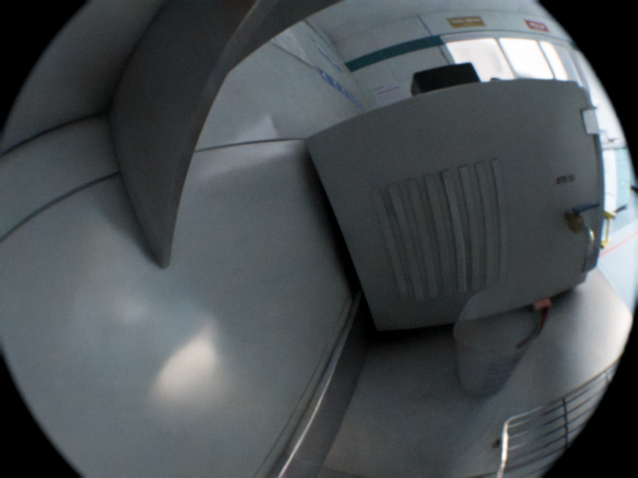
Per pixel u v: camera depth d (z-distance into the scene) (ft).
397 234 0.955
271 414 0.554
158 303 0.383
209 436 0.347
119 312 0.293
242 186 0.701
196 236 0.515
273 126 0.938
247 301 0.622
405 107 0.685
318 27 3.899
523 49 2.095
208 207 0.565
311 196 1.120
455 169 0.711
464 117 0.591
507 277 0.767
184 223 0.488
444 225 0.837
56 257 0.179
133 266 0.348
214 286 0.534
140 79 0.192
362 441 0.670
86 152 0.243
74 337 0.178
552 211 0.514
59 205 0.189
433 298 1.016
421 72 0.667
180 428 0.297
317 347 0.880
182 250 0.471
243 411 0.474
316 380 0.815
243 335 0.574
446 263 0.896
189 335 0.429
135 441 0.179
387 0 2.830
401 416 0.720
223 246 0.589
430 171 0.766
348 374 0.976
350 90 3.757
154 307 0.371
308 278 0.938
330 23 4.035
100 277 0.271
